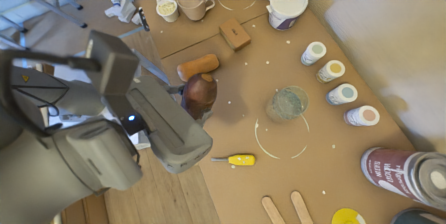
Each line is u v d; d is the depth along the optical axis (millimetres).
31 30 1540
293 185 374
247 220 363
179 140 214
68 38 1483
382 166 320
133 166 144
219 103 438
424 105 340
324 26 501
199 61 420
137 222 1054
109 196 1108
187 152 198
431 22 278
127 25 1473
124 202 1091
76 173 144
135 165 147
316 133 400
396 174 290
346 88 368
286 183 376
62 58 99
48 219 142
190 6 514
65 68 679
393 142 382
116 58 112
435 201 256
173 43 498
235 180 386
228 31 463
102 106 610
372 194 359
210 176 392
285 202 367
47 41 1492
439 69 294
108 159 130
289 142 399
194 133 226
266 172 385
